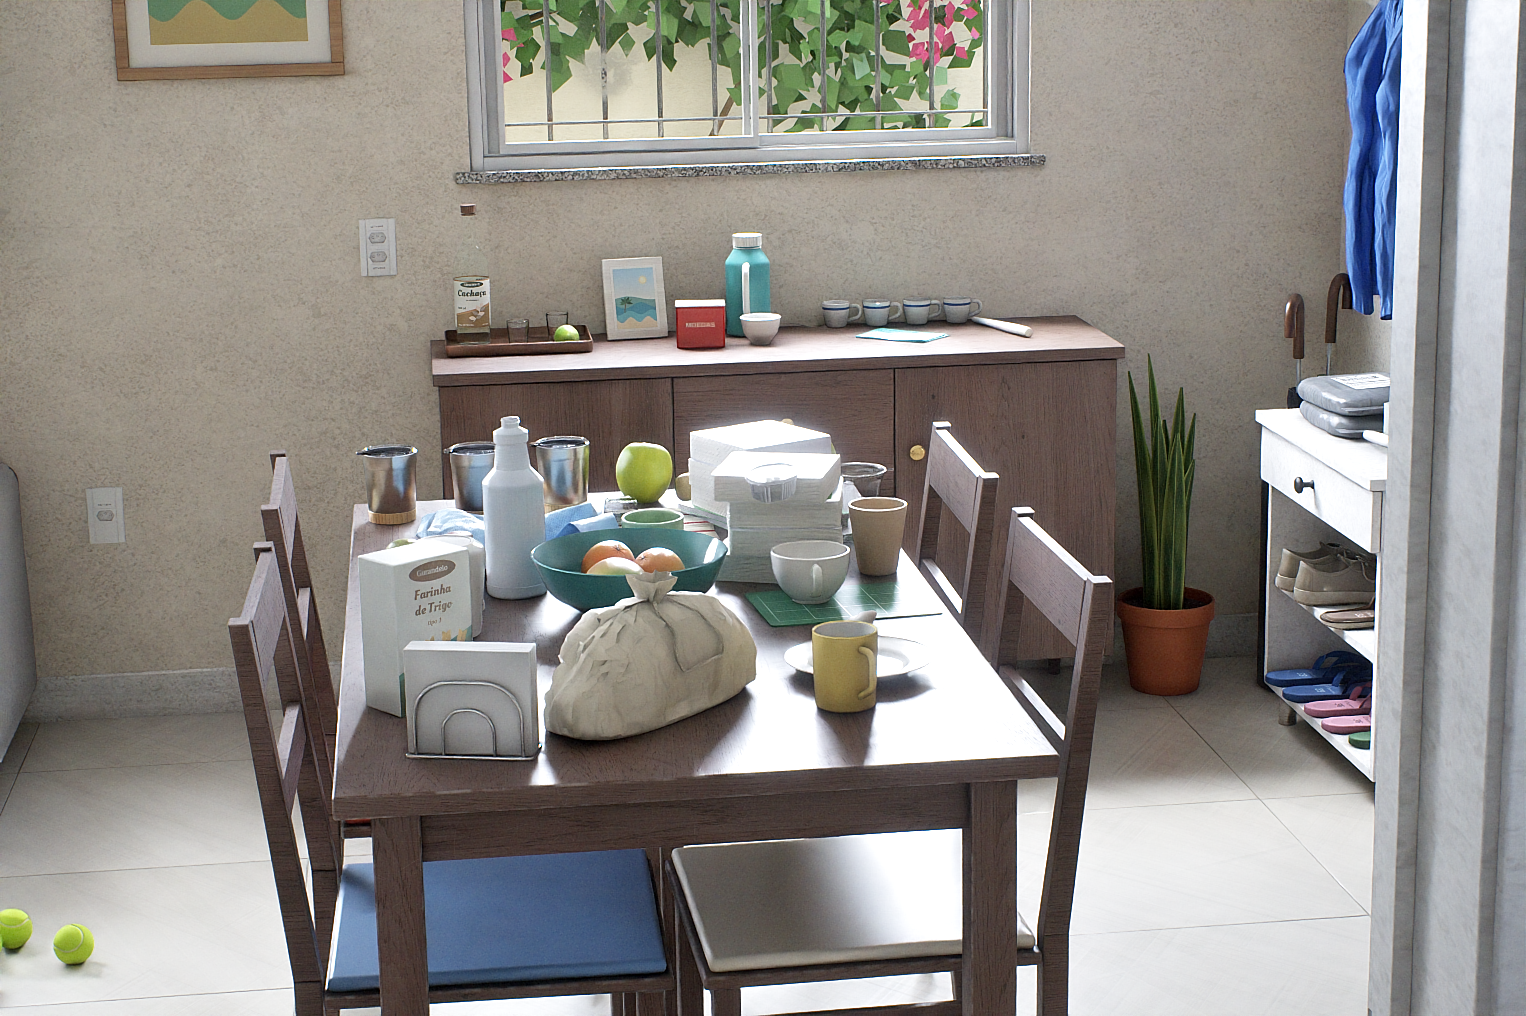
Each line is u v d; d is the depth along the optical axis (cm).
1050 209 580.5
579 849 305.9
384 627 321.6
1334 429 520.8
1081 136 577.8
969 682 332.7
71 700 576.1
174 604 575.2
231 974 440.6
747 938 334.2
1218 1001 422.8
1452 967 139.9
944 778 303.5
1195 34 576.0
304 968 323.0
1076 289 585.2
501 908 345.5
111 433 565.3
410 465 420.3
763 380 538.1
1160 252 585.8
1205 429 596.2
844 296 579.0
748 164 567.8
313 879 360.1
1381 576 490.2
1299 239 589.2
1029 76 574.2
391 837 300.9
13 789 534.0
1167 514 574.5
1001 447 547.6
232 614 577.3
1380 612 491.8
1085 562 555.4
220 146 555.0
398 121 558.5
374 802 295.6
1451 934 139.8
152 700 578.4
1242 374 594.4
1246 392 595.5
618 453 537.6
